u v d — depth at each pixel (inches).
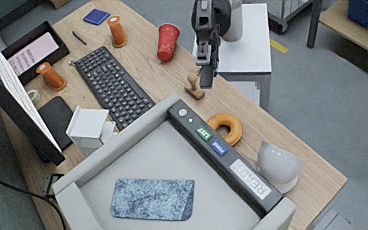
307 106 66.40
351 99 65.08
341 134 60.67
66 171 33.59
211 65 20.34
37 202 31.87
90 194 23.73
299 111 66.06
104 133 30.41
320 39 77.71
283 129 31.49
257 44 43.81
